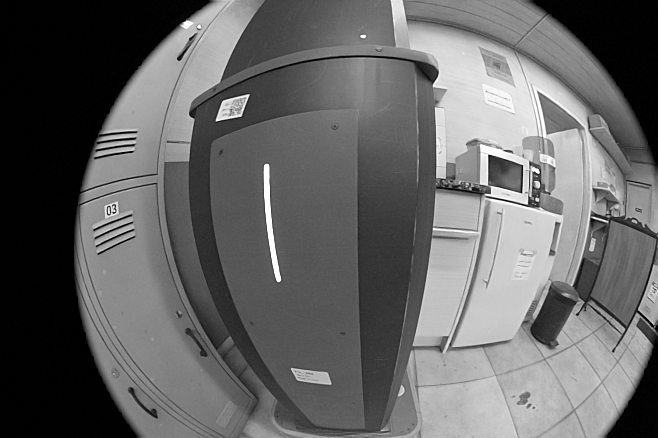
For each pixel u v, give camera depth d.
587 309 0.722
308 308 0.126
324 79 0.072
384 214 0.107
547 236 0.535
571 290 0.545
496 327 0.727
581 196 0.838
